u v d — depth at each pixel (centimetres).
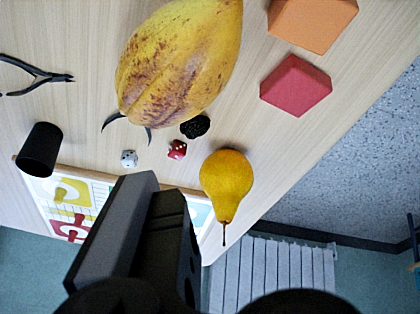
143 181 6.7
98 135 47.7
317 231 239.3
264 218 230.9
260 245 210.0
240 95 38.8
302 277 205.7
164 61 25.1
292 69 32.1
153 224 5.9
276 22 26.8
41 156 43.2
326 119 40.5
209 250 81.8
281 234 231.1
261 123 42.3
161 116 29.3
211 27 23.5
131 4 30.3
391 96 129.5
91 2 30.4
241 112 41.1
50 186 59.8
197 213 62.3
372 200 198.3
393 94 128.5
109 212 5.8
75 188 59.3
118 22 32.1
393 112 136.6
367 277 231.5
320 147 45.0
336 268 229.2
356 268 233.1
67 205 65.9
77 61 36.7
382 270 237.5
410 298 222.5
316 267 211.6
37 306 170.9
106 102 41.9
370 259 239.8
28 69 37.3
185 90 26.4
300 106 36.0
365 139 153.1
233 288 191.8
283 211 219.9
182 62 24.8
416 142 150.5
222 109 41.0
